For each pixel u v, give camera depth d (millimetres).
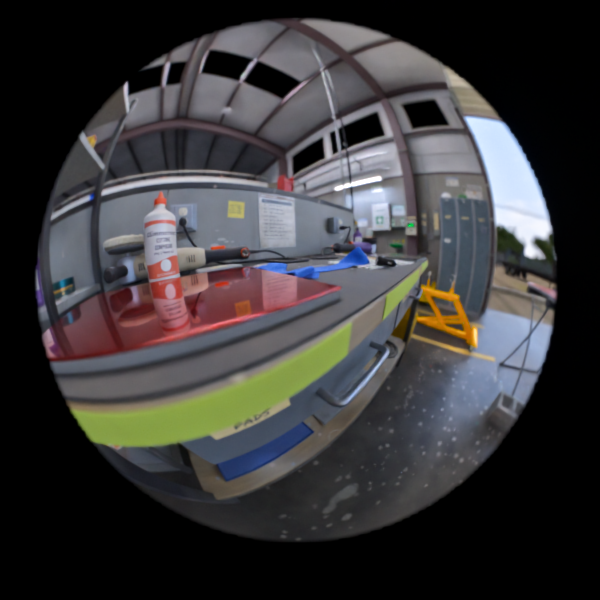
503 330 645
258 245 693
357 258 406
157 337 62
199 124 2550
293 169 4776
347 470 301
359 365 230
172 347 65
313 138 3688
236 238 621
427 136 1370
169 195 400
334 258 629
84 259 178
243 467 229
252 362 72
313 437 382
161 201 240
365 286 206
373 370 174
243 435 96
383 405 648
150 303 113
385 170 2451
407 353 1064
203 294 145
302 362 88
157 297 133
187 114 1994
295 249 834
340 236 1074
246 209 622
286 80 1533
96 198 154
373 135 2294
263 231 693
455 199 1254
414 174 1936
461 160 1053
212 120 2716
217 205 538
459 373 606
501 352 437
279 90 1890
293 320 119
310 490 216
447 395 499
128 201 288
